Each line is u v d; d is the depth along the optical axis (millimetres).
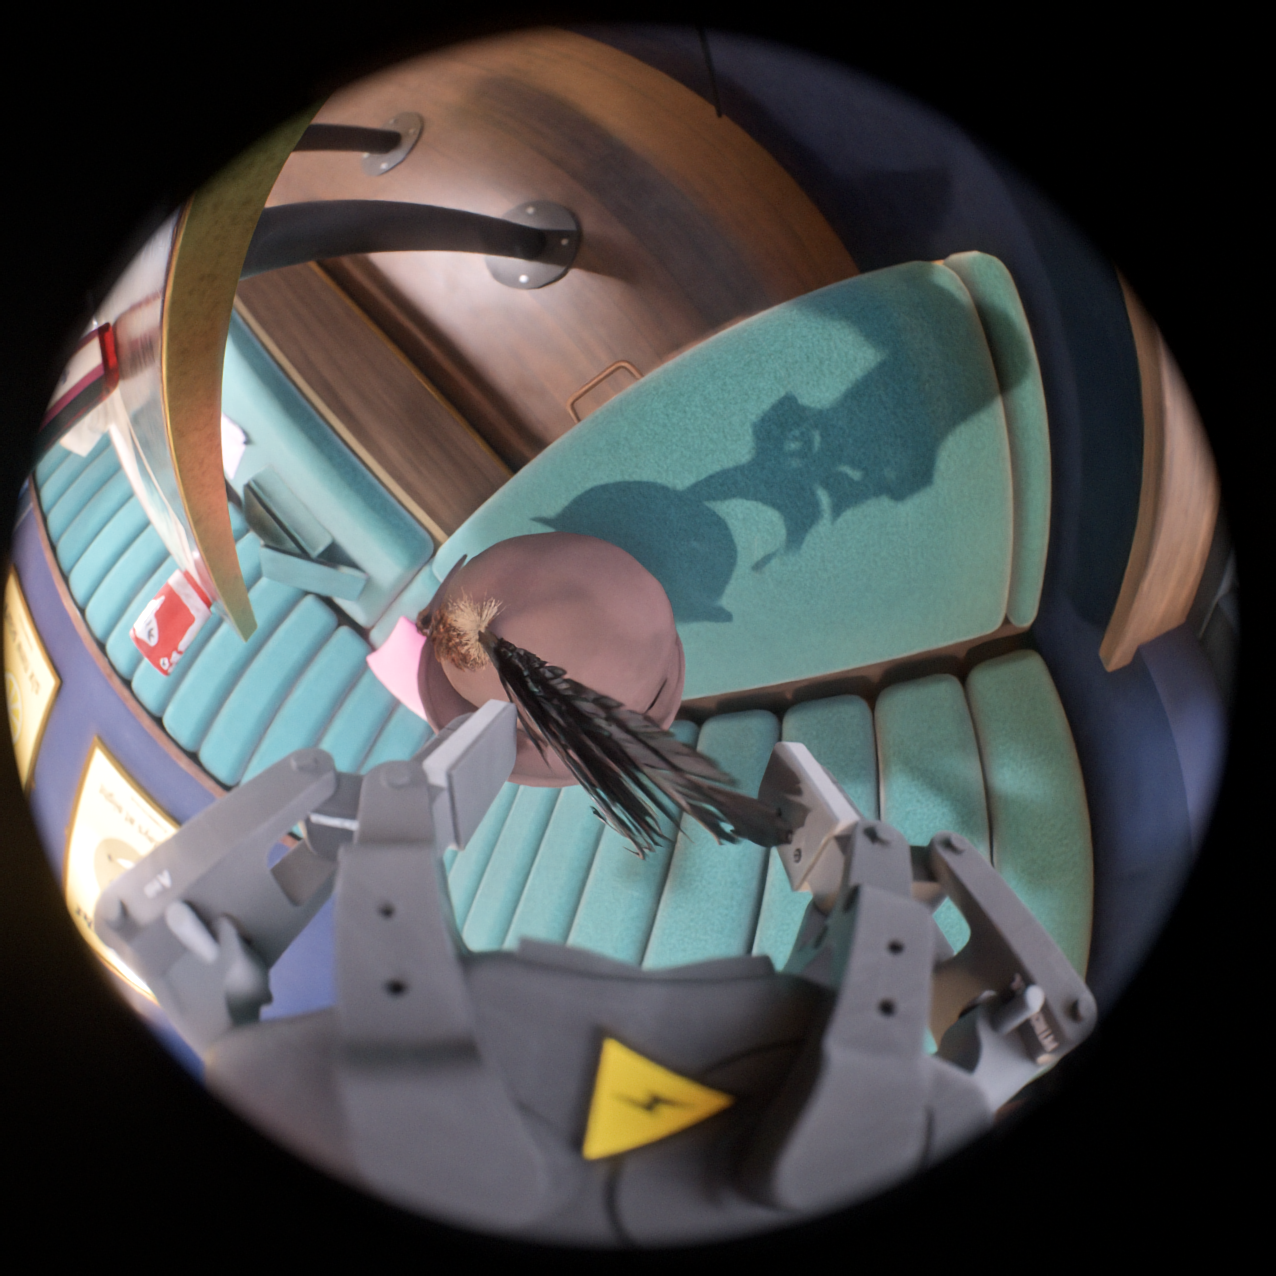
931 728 313
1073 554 151
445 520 617
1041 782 169
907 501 243
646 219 332
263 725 538
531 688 105
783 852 70
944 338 125
